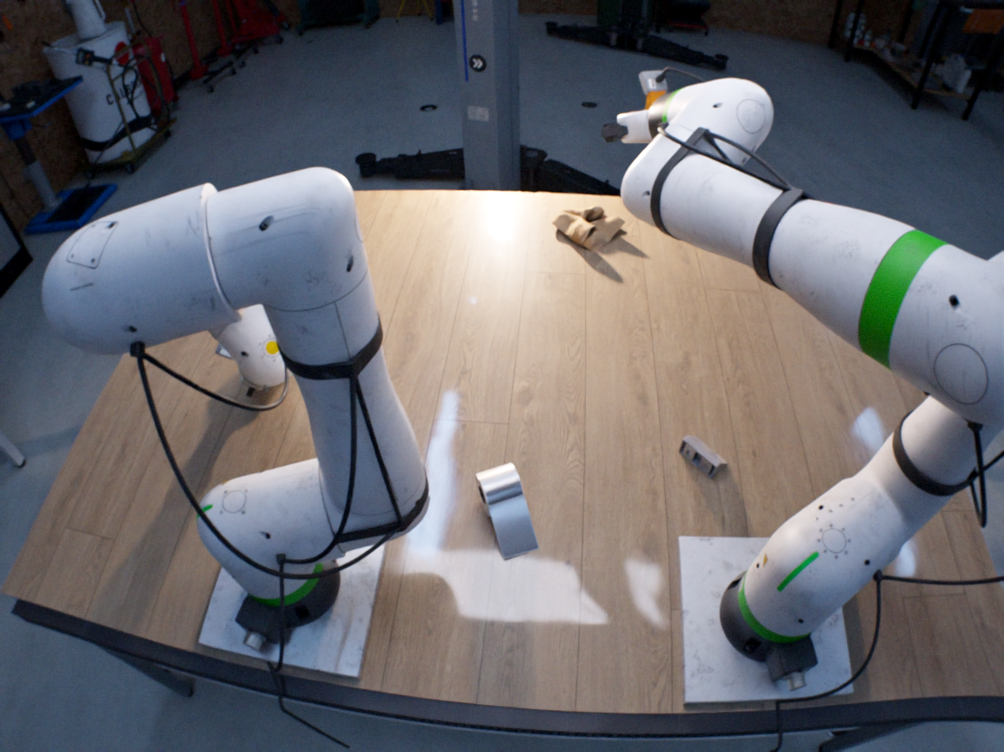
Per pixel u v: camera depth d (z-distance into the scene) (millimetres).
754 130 663
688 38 5059
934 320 383
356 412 560
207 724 1417
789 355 1217
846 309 460
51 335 2545
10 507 1879
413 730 1436
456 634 862
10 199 3182
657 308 1323
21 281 2898
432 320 1317
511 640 854
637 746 1384
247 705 1465
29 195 3350
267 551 708
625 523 978
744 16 5278
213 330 863
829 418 1101
